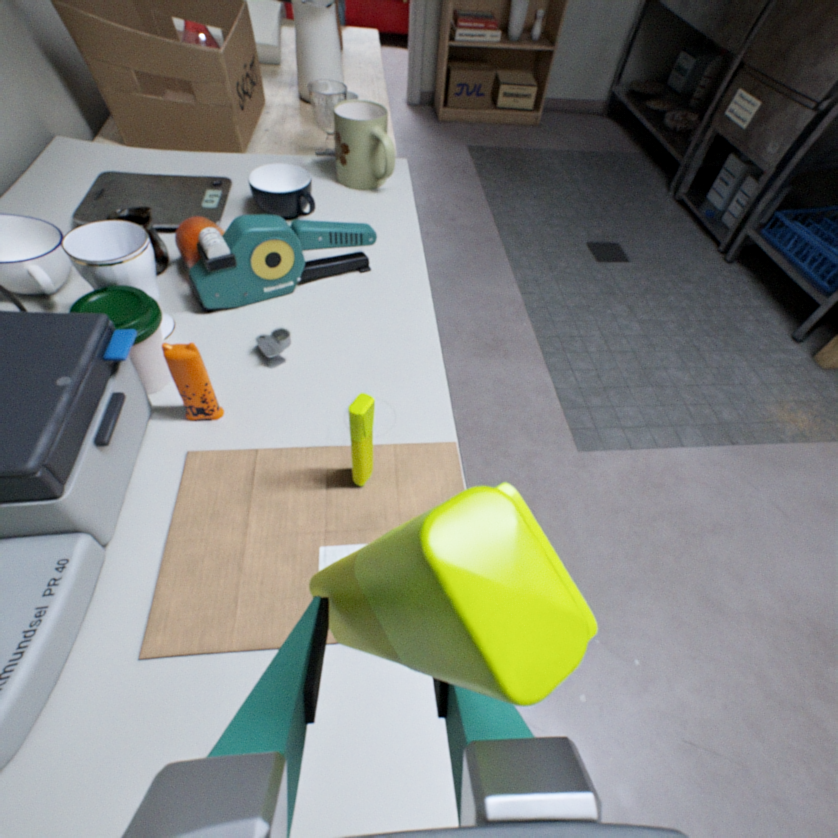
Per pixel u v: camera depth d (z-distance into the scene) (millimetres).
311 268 732
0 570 403
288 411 592
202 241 635
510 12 3213
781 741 1235
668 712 1238
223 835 66
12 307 667
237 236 636
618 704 1239
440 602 60
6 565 405
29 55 966
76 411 415
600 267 2496
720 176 2848
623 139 3598
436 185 2915
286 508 505
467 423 1782
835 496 1703
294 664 101
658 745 1192
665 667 1304
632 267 2519
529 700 57
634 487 1662
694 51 3538
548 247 2577
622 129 3720
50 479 379
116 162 939
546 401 1882
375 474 539
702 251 2678
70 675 403
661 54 3671
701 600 1428
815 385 2056
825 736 1258
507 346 2064
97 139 1069
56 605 388
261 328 680
